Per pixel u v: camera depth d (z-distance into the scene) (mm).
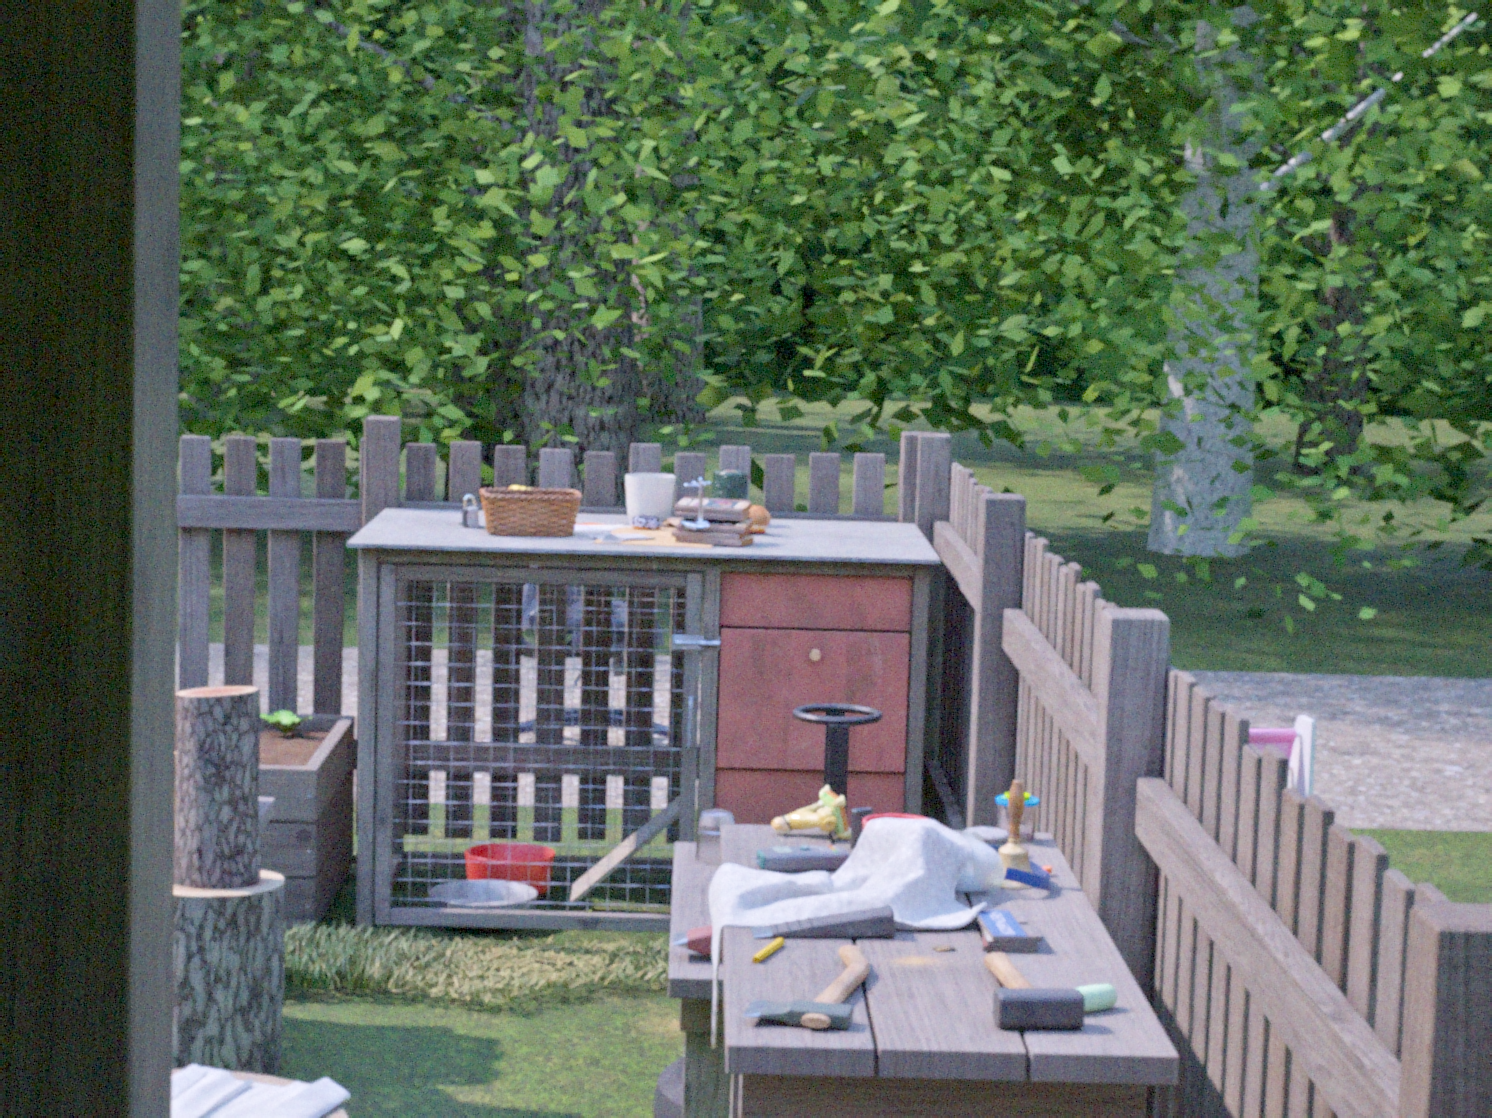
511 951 7048
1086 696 4927
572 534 7328
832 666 7160
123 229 1029
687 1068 5112
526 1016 6611
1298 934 3250
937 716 7953
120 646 1047
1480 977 2323
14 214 1028
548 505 7276
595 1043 6409
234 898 5851
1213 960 3811
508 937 7338
